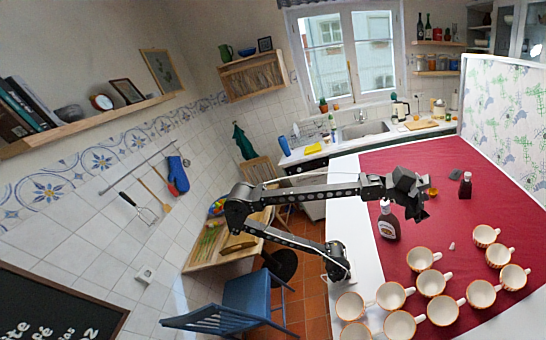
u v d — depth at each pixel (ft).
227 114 4.416
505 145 4.237
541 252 2.691
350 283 2.312
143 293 1.385
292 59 4.580
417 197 2.081
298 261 5.321
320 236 6.192
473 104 4.975
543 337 1.710
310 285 4.730
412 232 3.107
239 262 4.342
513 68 3.282
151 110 2.048
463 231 3.111
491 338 1.793
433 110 7.555
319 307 4.251
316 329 3.770
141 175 1.807
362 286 2.344
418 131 5.963
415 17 5.284
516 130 3.769
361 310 2.055
